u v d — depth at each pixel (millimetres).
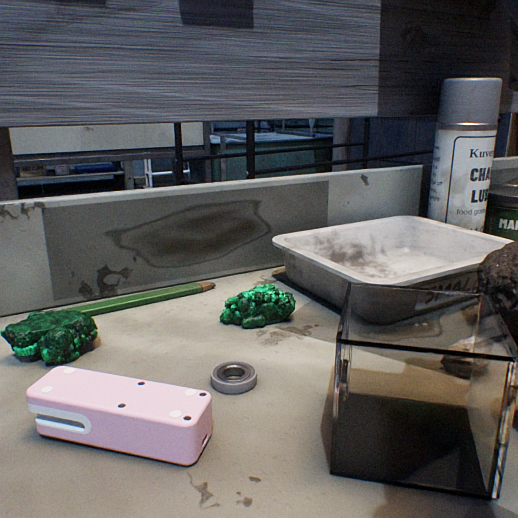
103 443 269
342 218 587
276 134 4233
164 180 5924
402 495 241
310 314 441
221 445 276
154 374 347
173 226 490
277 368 354
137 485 248
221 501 238
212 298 477
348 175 575
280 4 478
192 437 255
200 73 459
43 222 433
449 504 236
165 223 485
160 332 409
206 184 498
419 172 626
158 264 493
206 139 3446
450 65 598
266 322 420
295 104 514
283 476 254
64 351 356
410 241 596
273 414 303
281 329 413
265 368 354
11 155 419
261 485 248
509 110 668
